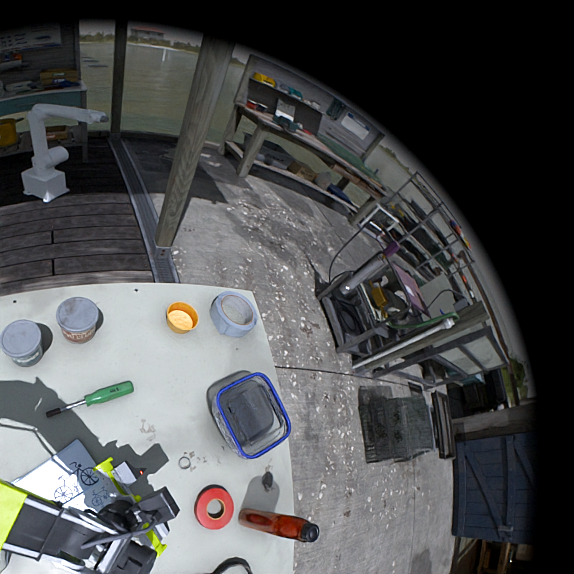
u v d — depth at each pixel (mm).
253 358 616
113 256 1513
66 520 349
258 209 1544
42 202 1537
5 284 1508
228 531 603
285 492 605
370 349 1396
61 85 649
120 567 397
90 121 679
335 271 1524
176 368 615
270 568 599
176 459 608
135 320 619
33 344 543
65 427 611
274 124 686
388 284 867
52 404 613
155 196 1539
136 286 623
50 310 621
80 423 611
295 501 1459
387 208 940
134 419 611
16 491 300
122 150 1576
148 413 612
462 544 1418
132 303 621
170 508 399
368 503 1455
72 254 1515
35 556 335
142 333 618
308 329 1498
